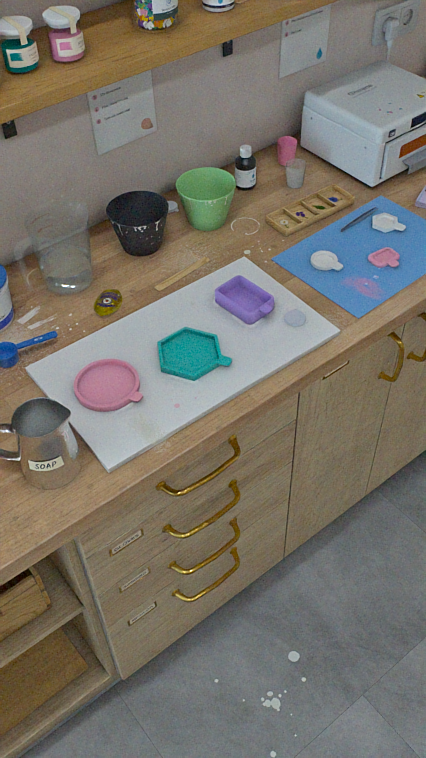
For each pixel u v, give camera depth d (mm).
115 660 1607
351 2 1697
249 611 1932
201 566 1467
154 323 1360
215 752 1702
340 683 1801
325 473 1711
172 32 1232
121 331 1348
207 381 1258
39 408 1115
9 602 1304
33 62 1133
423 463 2239
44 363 1297
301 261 1488
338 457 1704
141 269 1487
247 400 1243
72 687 1646
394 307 1391
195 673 1826
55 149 1426
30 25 1101
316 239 1536
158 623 1605
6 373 1300
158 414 1211
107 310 1394
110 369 1278
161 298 1407
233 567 1596
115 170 1548
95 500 1115
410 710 1754
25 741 1573
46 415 1132
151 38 1218
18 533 1079
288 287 1437
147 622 1565
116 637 1511
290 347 1309
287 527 1759
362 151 1613
